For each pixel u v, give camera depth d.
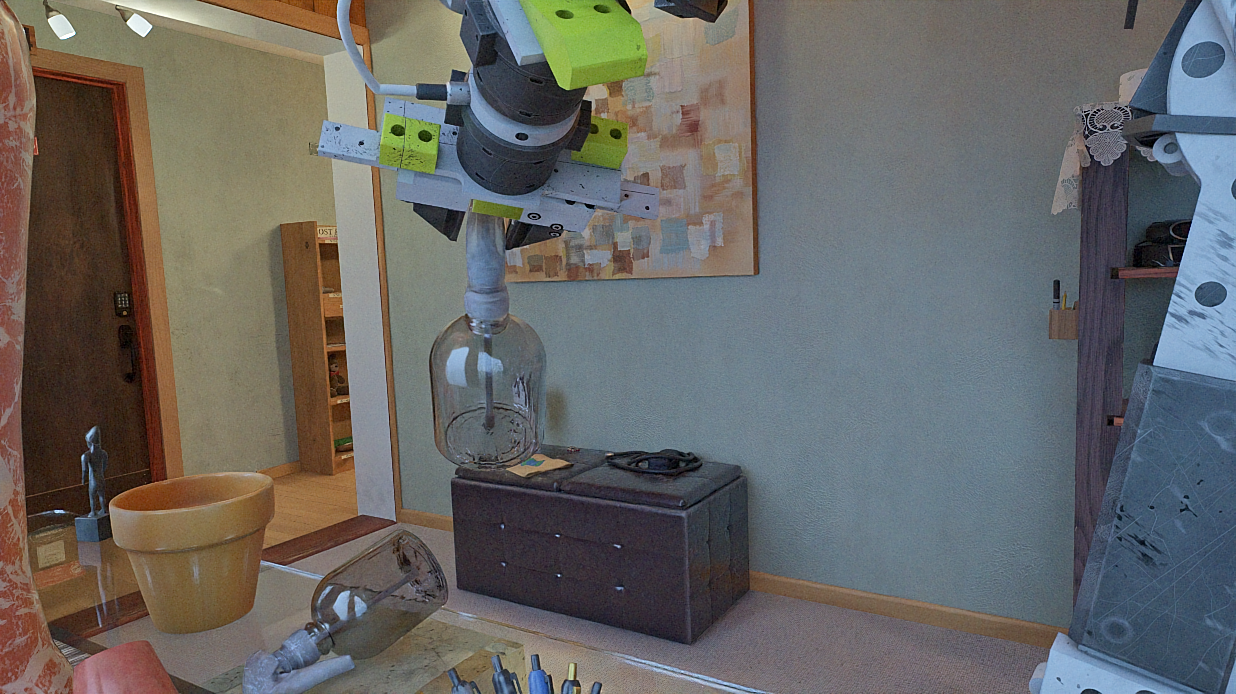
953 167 2.239
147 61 3.876
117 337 3.877
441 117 0.456
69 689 0.620
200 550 0.744
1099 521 0.229
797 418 2.561
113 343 3.862
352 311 3.579
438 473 3.448
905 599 2.435
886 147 2.327
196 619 0.761
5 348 0.572
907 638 2.316
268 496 0.796
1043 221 2.138
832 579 2.559
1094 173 1.802
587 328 2.954
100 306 3.810
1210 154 0.207
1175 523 0.215
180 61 4.010
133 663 0.560
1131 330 2.061
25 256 0.599
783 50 2.455
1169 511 0.216
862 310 2.415
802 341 2.524
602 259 2.839
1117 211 1.787
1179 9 1.941
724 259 2.591
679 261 2.678
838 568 2.544
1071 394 2.147
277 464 4.517
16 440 0.596
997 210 2.192
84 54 3.646
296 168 4.577
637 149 2.715
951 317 2.284
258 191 4.380
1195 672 0.216
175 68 3.989
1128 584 0.224
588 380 2.978
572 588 2.496
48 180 3.619
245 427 4.347
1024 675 2.094
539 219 0.493
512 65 0.357
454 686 0.407
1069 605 2.207
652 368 2.826
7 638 0.572
